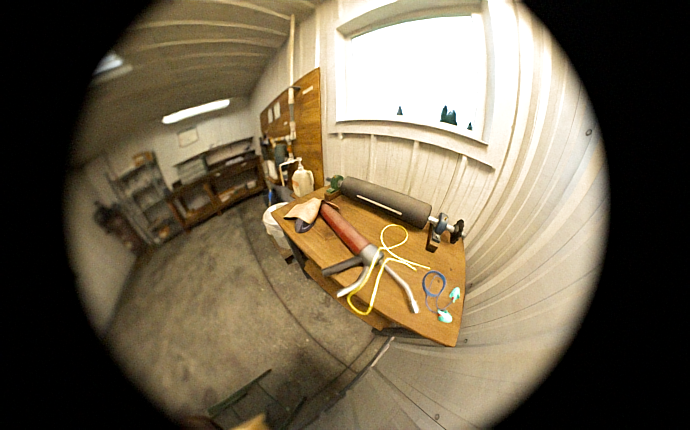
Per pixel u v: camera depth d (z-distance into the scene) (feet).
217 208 5.242
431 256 0.975
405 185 1.745
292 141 3.341
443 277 0.715
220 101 2.831
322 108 2.183
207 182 4.311
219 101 2.794
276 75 2.521
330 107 1.966
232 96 4.073
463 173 1.001
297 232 1.325
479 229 0.944
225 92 3.222
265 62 2.286
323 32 0.874
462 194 1.115
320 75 1.704
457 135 0.841
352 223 1.522
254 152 7.452
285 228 1.443
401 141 1.510
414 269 0.886
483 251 0.731
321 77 1.724
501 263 0.356
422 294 0.666
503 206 0.526
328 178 2.129
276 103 3.073
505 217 0.485
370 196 1.503
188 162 3.716
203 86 1.661
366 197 1.545
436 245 0.955
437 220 1.071
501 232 0.499
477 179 0.867
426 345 0.556
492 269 0.449
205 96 2.423
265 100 3.773
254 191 7.061
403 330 0.805
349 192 1.720
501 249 0.426
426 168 1.414
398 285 0.795
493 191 0.680
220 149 5.372
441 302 0.540
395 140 1.578
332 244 1.242
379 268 0.969
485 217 0.839
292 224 1.511
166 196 2.226
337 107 1.893
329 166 2.889
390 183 1.984
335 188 1.982
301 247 1.204
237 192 6.435
